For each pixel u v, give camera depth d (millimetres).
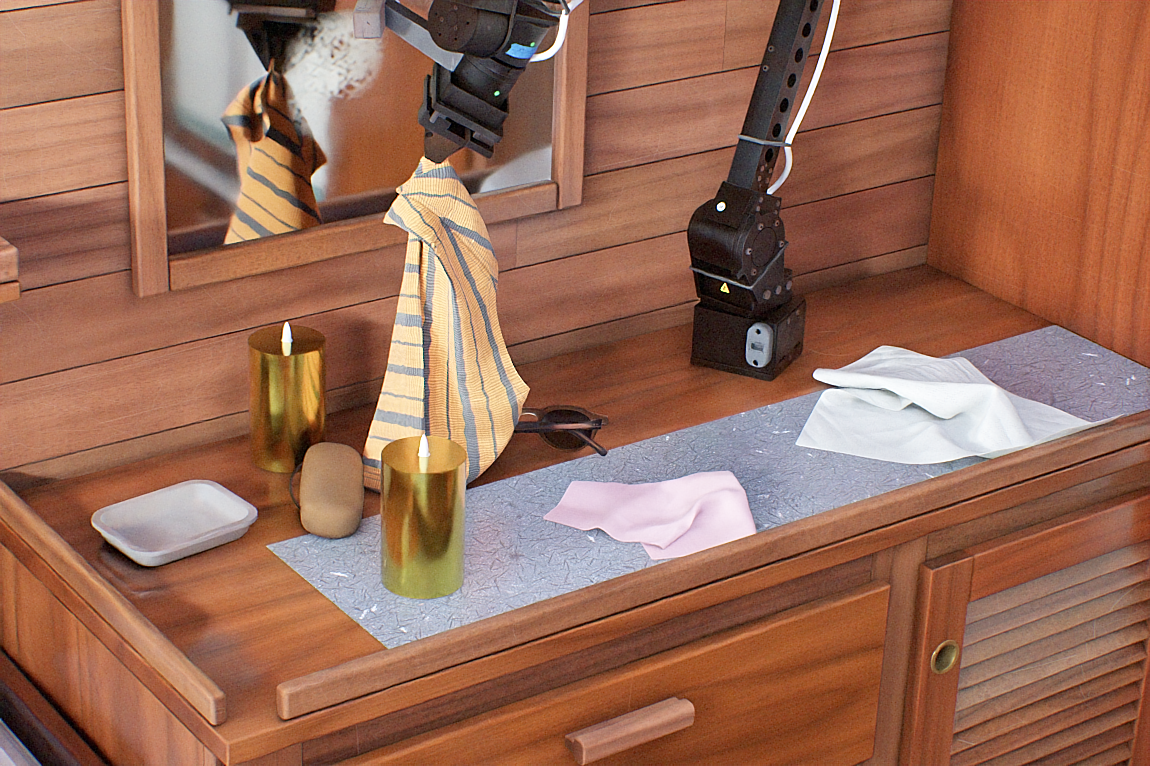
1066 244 2758
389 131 2419
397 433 2336
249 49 2293
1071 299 2770
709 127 2679
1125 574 2594
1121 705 2667
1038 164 2767
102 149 2253
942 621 2429
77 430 2346
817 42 2728
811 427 2517
